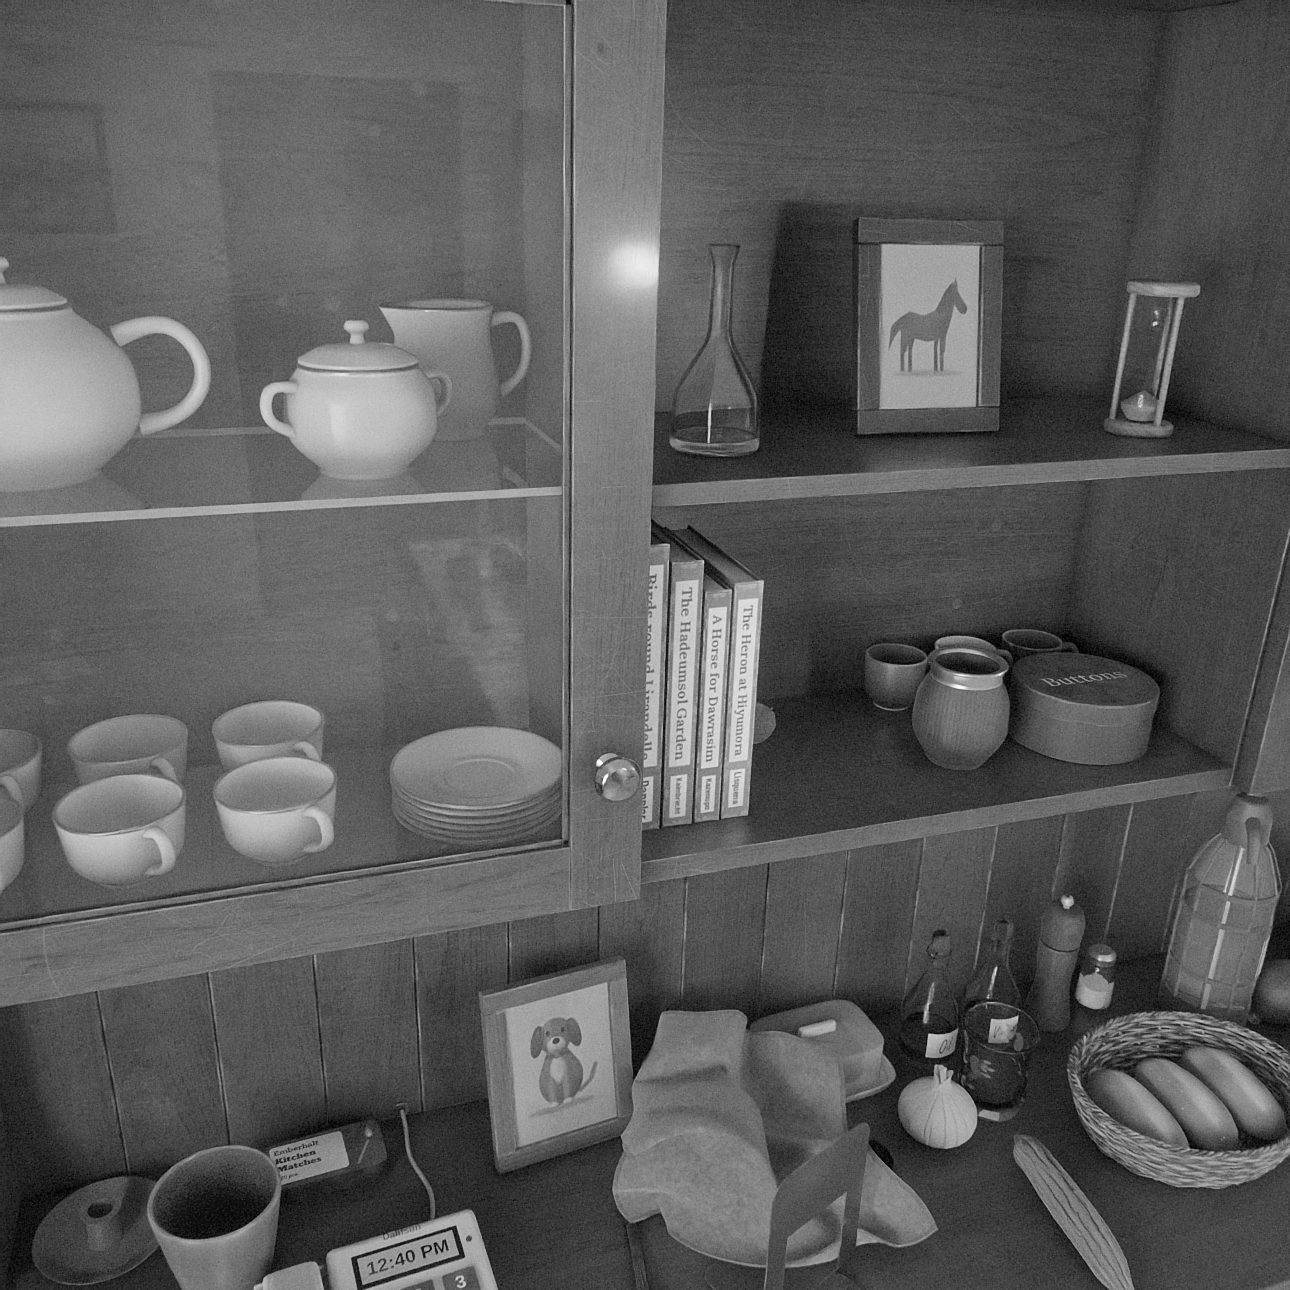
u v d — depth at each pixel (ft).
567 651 2.667
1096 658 3.859
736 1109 3.768
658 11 2.233
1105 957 4.622
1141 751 3.628
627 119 2.285
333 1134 3.917
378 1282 3.277
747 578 3.040
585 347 2.418
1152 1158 3.825
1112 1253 3.532
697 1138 3.655
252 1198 3.565
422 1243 3.384
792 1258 3.583
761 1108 4.115
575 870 2.870
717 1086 3.838
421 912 2.774
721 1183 3.625
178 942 2.602
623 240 2.366
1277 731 3.496
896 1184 3.628
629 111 2.281
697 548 3.272
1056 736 3.587
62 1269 3.477
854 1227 3.557
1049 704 3.570
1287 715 3.485
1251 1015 4.667
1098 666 3.798
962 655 3.579
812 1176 3.284
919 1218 3.591
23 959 2.501
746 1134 3.673
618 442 2.514
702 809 3.189
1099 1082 4.131
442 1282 3.296
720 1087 3.839
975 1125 4.003
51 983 2.540
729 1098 3.800
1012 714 3.732
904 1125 4.021
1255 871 4.350
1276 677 3.422
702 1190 3.616
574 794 2.792
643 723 2.783
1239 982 4.494
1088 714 3.519
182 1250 3.245
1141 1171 3.917
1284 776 3.577
